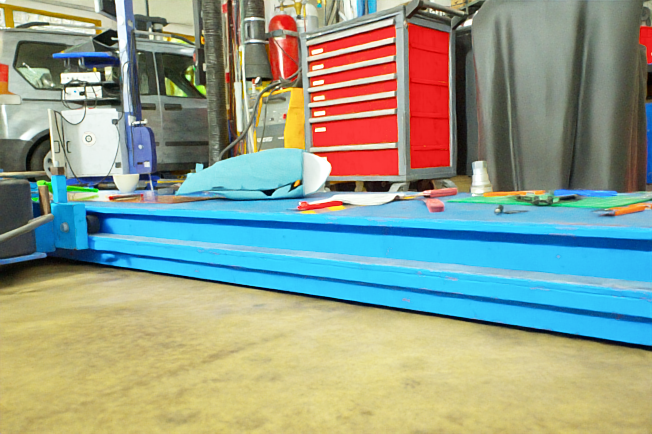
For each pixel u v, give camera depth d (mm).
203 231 1317
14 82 5686
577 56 2406
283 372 729
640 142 2676
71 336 923
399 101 2632
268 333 895
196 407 635
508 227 842
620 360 731
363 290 1009
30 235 1360
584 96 2438
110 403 656
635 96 2553
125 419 613
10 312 1096
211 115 4483
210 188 1529
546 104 2477
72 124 4140
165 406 641
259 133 3443
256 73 3964
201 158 6802
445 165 2919
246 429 578
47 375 754
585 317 785
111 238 1450
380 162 2775
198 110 6681
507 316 852
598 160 2397
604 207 996
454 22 2835
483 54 2606
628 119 2358
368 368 731
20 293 1260
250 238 1225
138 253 1379
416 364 739
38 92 5791
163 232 1410
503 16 2558
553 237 837
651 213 906
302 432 567
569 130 2451
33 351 855
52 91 5858
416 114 2701
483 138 2653
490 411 599
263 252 1126
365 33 2757
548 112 2474
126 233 1508
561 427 560
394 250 1006
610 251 793
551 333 846
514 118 2595
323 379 701
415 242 979
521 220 877
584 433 547
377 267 959
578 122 2487
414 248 981
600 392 638
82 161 4176
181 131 6597
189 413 621
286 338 867
